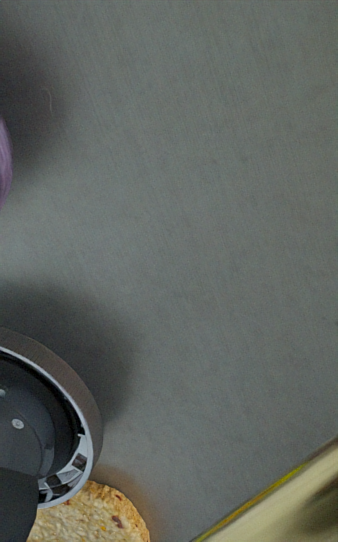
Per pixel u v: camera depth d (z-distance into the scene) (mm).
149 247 361
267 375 376
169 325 378
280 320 360
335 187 325
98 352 397
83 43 326
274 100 315
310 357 365
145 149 340
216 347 376
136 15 315
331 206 329
